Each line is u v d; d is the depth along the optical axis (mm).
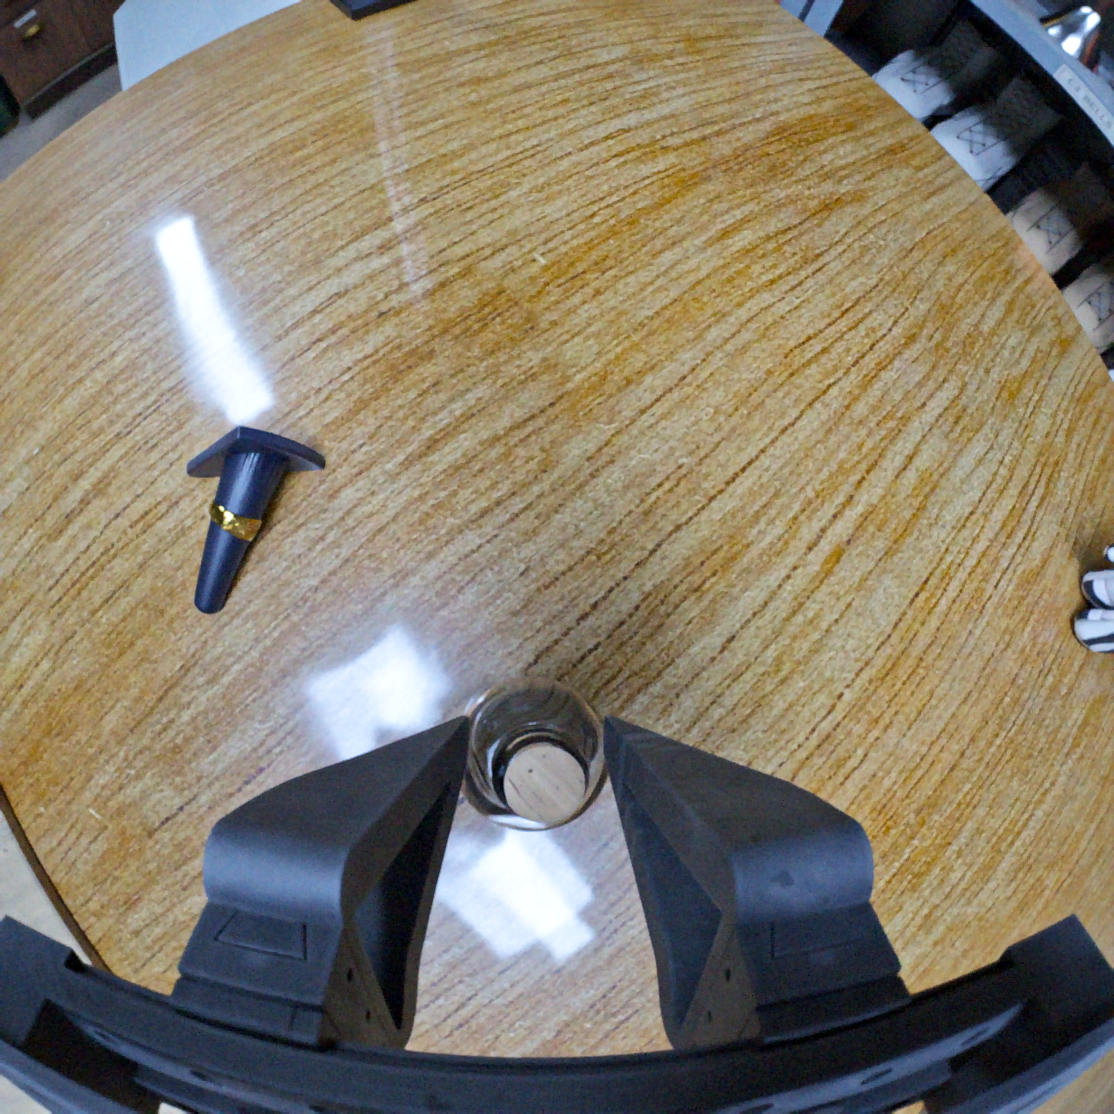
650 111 272
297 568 211
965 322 270
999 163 552
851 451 244
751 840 68
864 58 745
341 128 250
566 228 249
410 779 93
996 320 275
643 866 104
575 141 261
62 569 198
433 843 107
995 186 745
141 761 190
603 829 206
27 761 181
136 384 216
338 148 247
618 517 227
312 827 70
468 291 238
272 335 226
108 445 210
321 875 62
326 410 223
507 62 270
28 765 180
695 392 240
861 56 745
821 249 265
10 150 1098
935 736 226
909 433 250
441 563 217
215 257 230
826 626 229
